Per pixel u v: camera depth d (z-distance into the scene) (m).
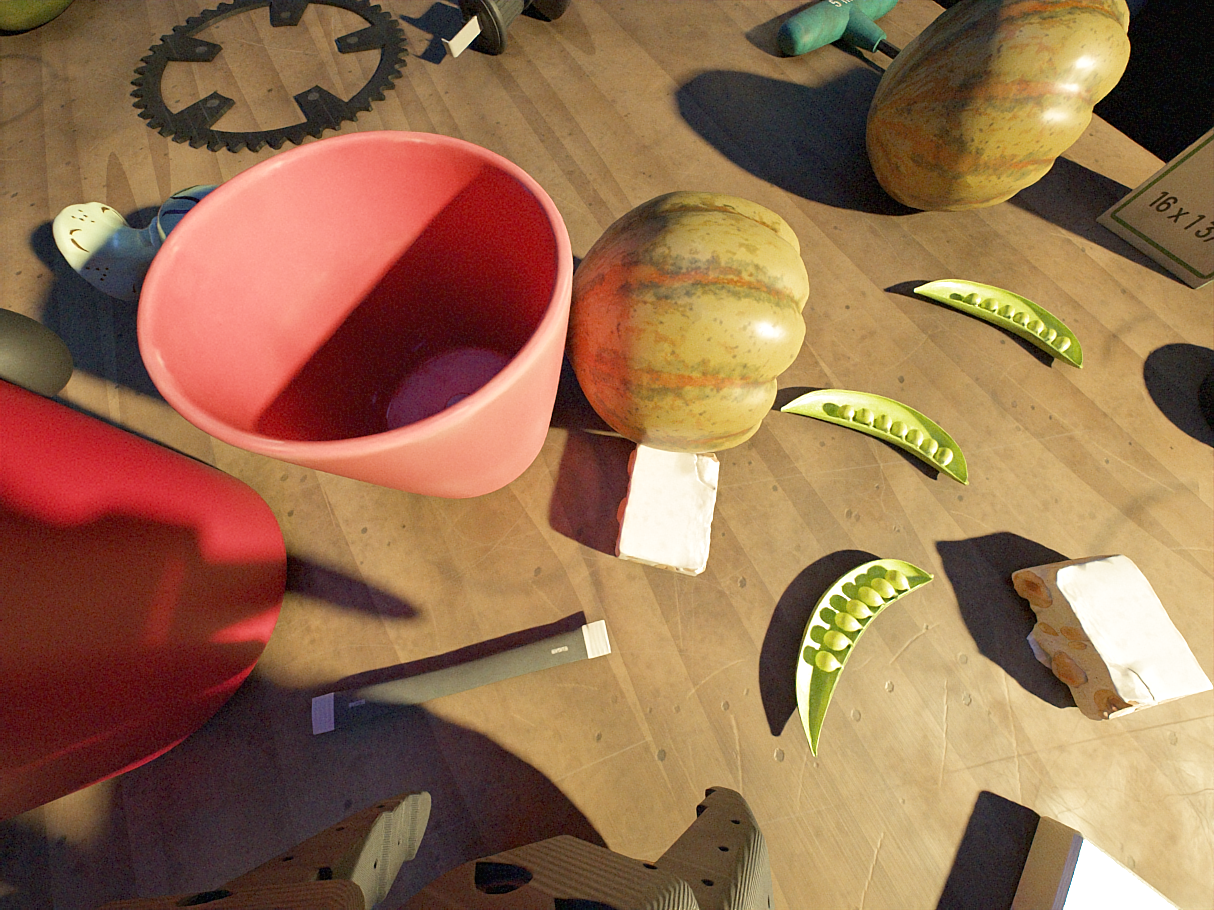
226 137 0.261
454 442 0.101
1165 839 0.143
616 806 0.145
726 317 0.114
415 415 0.189
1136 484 0.188
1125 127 1.593
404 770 0.149
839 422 0.193
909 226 0.243
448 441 0.099
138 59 0.293
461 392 0.192
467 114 0.275
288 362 0.140
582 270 0.148
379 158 0.129
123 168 0.255
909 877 0.139
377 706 0.150
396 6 0.319
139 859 0.139
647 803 0.146
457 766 0.149
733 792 0.089
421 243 0.154
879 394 0.204
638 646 0.163
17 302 0.219
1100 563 0.157
